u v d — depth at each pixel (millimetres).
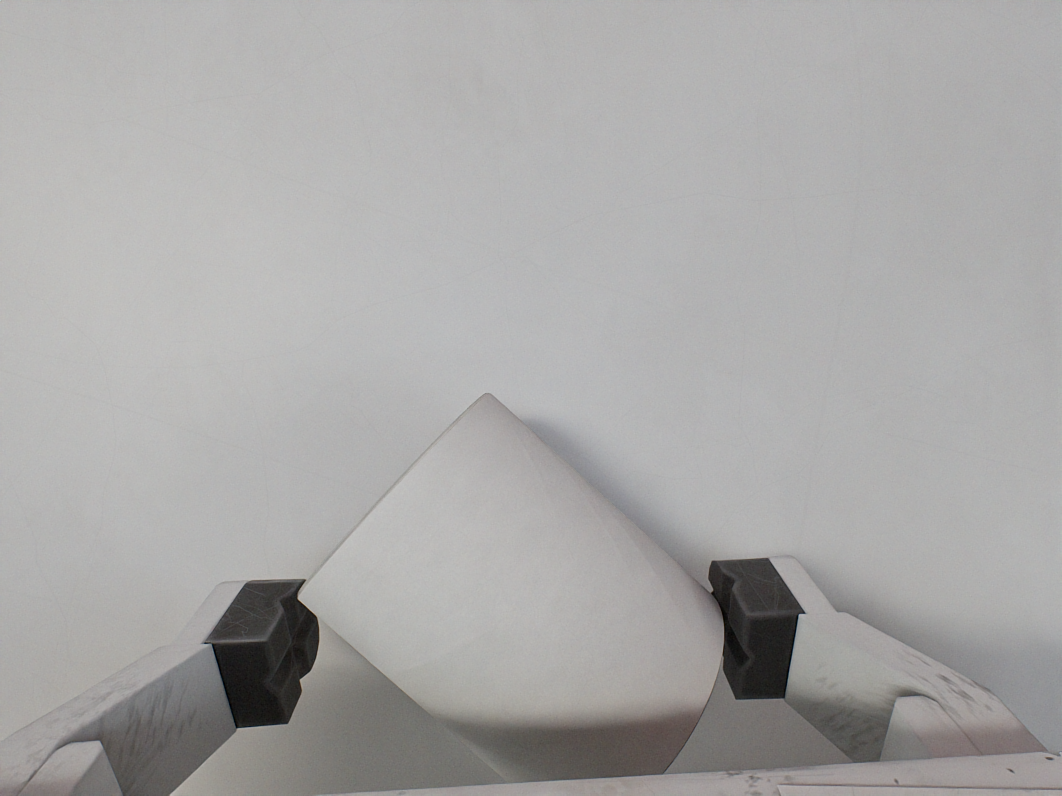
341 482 126
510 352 128
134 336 123
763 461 131
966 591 134
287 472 125
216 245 124
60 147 122
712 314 131
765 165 131
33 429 122
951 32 134
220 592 97
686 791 55
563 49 129
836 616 88
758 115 131
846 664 83
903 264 133
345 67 126
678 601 92
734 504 131
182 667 82
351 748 126
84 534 123
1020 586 135
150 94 124
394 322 127
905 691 76
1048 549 135
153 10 124
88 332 123
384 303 126
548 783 57
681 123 130
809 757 132
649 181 130
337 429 126
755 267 131
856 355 133
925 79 134
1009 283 135
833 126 132
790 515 132
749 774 57
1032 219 135
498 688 81
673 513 130
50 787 64
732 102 131
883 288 133
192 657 83
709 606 97
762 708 131
